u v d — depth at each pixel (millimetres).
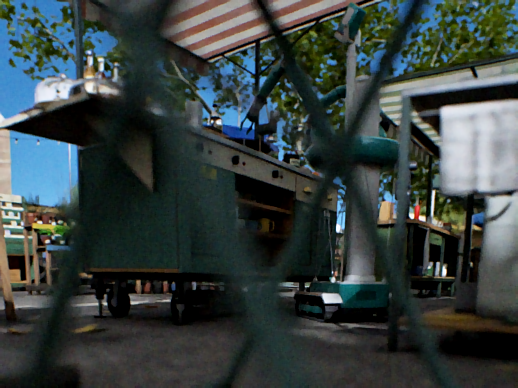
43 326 359
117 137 307
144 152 2179
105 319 2563
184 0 281
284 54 638
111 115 301
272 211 2967
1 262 2430
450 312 1947
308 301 2843
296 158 3062
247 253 257
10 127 2087
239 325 2376
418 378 1150
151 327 2204
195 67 328
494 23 11951
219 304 2853
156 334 1942
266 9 638
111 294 2703
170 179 2205
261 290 256
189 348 1577
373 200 2553
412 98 1433
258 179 2698
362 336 1987
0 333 1908
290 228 3111
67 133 2222
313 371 1216
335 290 2628
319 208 636
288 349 255
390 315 1551
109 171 316
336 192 3546
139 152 2154
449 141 1309
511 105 1217
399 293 629
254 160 2646
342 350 1586
